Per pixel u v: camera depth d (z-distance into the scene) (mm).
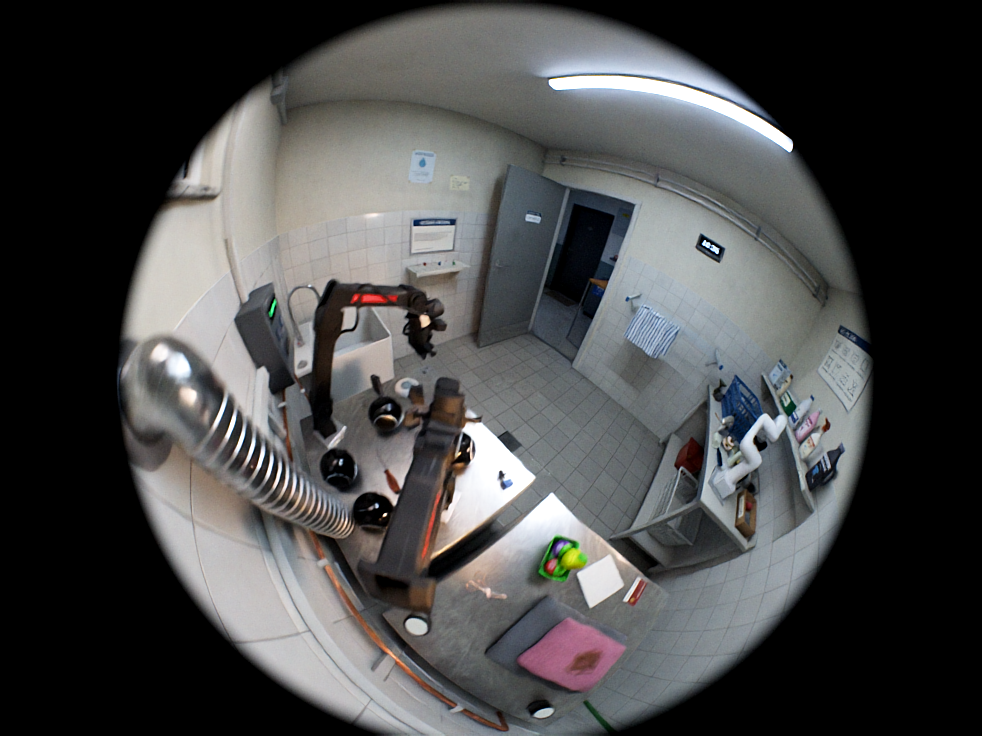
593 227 3498
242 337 322
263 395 362
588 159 1331
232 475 103
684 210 1028
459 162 1274
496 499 536
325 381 458
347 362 1028
